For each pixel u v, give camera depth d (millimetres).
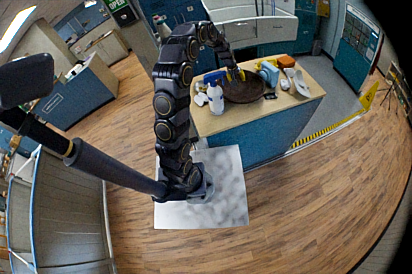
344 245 626
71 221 1145
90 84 2126
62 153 182
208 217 607
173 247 1305
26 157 2646
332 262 623
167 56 225
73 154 197
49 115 2314
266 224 1118
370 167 719
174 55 219
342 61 1019
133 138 2032
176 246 1301
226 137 722
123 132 2153
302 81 571
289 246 942
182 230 1352
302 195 1081
